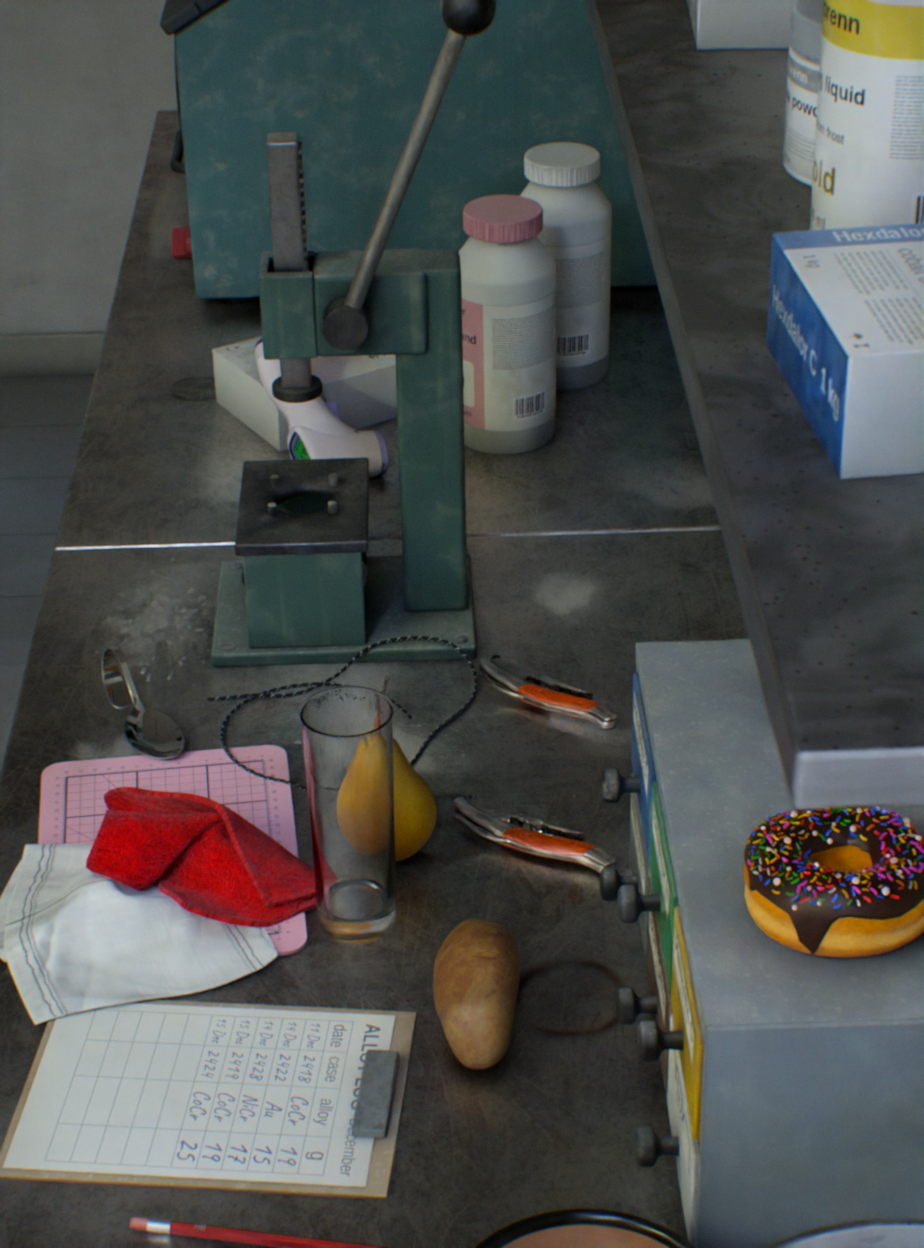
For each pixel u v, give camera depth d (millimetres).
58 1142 1379
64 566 1969
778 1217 1264
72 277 4288
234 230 2368
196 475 2105
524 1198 1339
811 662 765
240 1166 1360
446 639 1835
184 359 2316
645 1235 1234
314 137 2320
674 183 1136
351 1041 1450
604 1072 1427
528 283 2045
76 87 4106
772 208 1106
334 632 1822
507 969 1437
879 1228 1042
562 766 1705
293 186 1695
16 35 4056
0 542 3833
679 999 1293
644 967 1511
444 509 1822
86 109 4127
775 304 951
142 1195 1347
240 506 1831
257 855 1565
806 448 895
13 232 4240
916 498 859
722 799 1365
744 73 1275
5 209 4217
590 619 1880
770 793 1370
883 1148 1241
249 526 1803
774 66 1284
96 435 2177
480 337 2071
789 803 1361
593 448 2135
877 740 726
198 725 1760
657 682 1474
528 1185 1347
